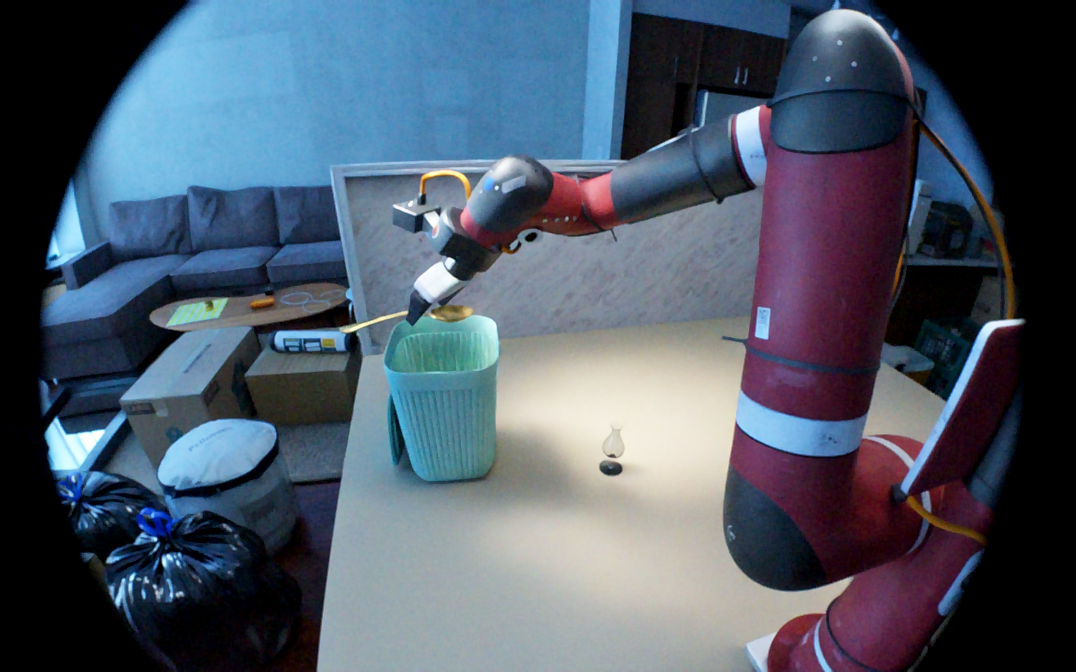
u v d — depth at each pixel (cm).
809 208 28.7
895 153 25.5
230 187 353.2
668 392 120.5
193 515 115.7
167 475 128.3
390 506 83.3
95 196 321.2
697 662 58.1
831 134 26.7
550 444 100.4
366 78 339.0
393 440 86.7
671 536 78.2
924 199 195.0
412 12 322.2
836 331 29.2
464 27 336.3
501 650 59.9
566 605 66.4
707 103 334.0
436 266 66.4
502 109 375.2
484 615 64.7
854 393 30.2
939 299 270.7
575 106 386.9
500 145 390.0
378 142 365.8
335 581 68.4
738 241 152.2
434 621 63.5
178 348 208.6
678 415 111.1
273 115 335.1
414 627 62.4
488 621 63.8
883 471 37.4
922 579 37.3
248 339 226.4
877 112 24.9
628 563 73.3
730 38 327.1
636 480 90.8
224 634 99.3
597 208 62.4
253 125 334.7
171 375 185.5
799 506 33.5
